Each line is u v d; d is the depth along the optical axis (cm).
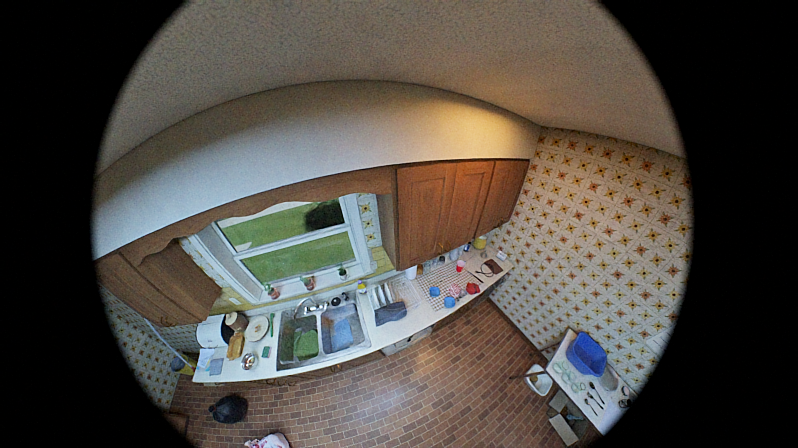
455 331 157.9
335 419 77.8
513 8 6.5
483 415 71.1
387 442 61.8
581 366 42.5
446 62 24.9
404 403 94.1
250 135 29.8
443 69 28.7
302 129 35.9
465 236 108.3
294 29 10.7
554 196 87.9
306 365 72.7
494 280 127.8
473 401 85.5
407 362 132.1
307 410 80.8
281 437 49.0
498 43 14.4
